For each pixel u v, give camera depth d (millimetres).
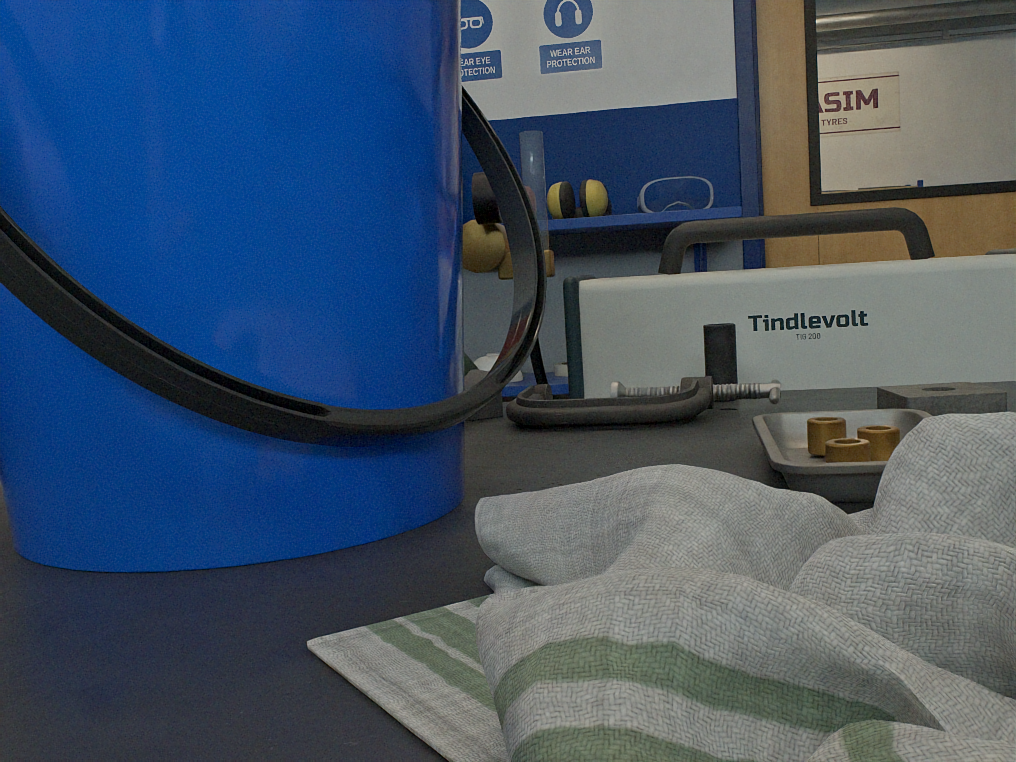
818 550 189
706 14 2237
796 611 169
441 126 444
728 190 2272
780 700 174
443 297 452
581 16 2270
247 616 336
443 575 369
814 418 538
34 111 373
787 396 796
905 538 174
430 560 390
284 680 278
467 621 312
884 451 487
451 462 468
